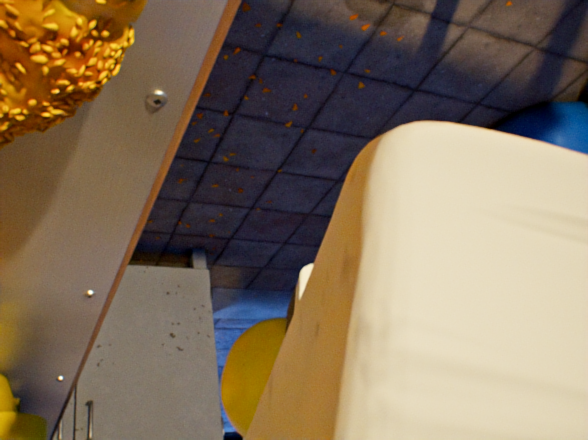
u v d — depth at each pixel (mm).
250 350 141
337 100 1399
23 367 325
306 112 1421
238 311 2531
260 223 1873
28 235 203
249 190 1691
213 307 2448
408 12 1190
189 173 1573
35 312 262
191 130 1417
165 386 1664
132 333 1701
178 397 1664
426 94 1428
